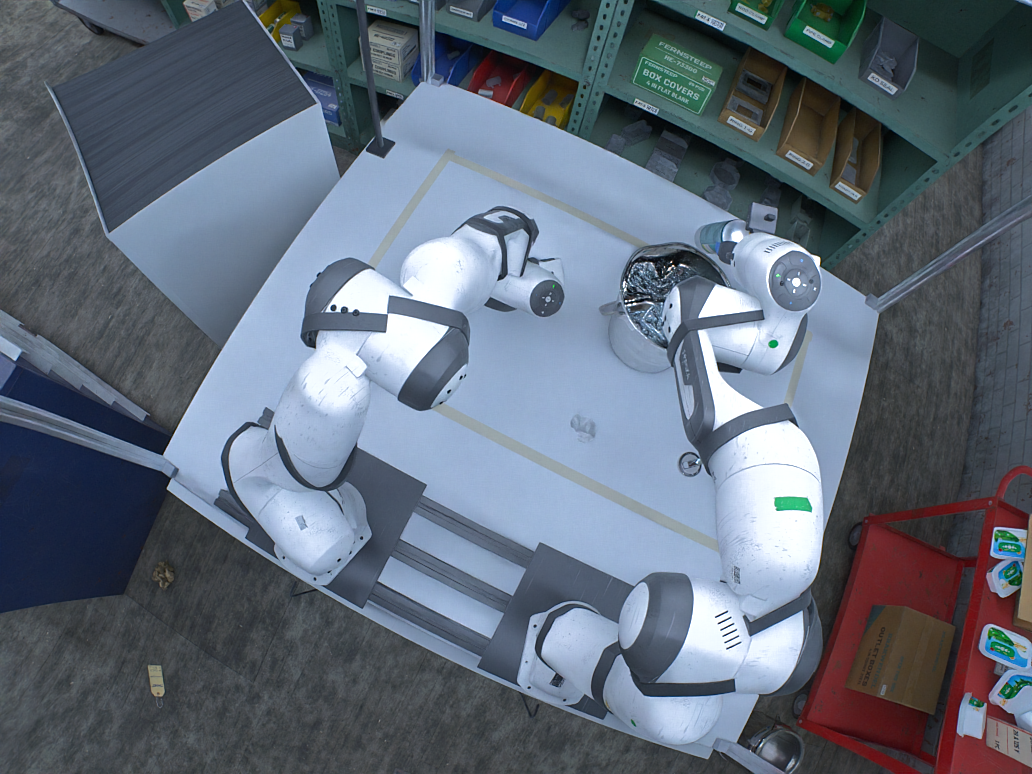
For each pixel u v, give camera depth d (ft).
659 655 1.525
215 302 4.962
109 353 6.316
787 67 4.597
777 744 5.528
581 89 4.843
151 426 5.306
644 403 4.288
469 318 4.315
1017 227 7.793
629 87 4.693
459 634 3.590
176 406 6.268
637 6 4.677
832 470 4.319
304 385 1.970
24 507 3.588
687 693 1.576
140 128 3.617
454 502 3.936
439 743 5.595
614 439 4.186
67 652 5.231
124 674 5.269
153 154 3.562
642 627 1.563
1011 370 6.929
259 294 4.181
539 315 3.293
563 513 3.999
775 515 1.535
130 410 5.220
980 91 3.447
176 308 6.598
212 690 5.401
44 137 7.083
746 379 4.443
